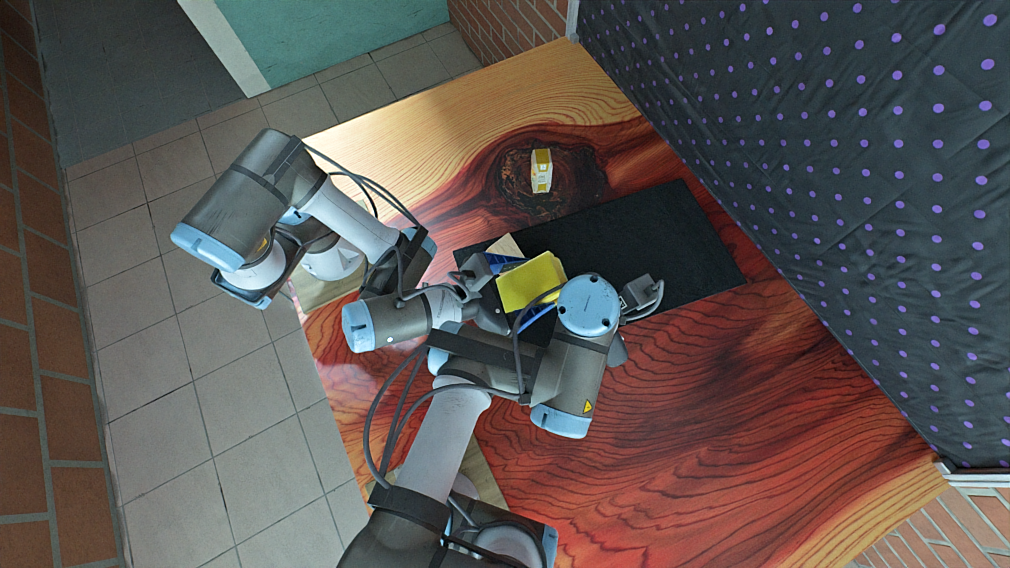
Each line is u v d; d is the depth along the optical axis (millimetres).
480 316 613
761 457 761
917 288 660
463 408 430
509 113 1088
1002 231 535
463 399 434
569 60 1159
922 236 621
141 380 1653
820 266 802
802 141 722
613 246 928
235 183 504
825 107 663
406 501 365
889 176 624
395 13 2257
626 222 951
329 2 2060
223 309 1764
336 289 893
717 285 888
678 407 797
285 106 2202
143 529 1452
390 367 836
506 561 378
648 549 709
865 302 751
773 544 709
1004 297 564
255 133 2134
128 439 1568
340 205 587
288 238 734
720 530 718
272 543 1430
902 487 739
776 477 748
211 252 484
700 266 906
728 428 781
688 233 938
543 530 563
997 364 607
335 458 1531
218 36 1946
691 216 955
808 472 750
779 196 814
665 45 903
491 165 1025
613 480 750
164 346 1706
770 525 719
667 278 896
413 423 793
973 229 561
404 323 548
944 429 724
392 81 2260
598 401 804
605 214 961
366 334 524
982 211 544
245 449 1548
